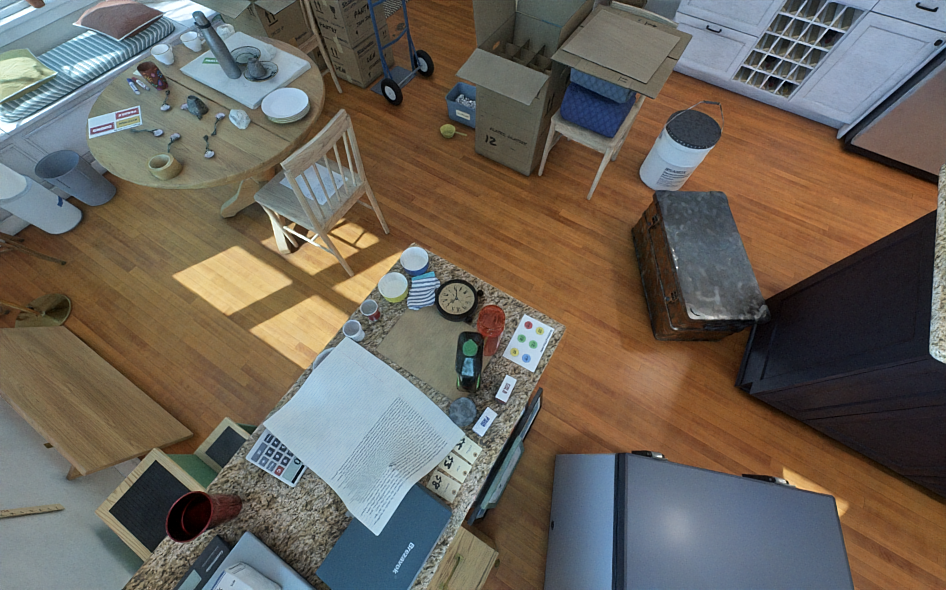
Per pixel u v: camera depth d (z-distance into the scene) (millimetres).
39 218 2074
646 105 2817
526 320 1040
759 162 2570
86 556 1087
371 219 2291
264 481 850
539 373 974
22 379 1505
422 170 2480
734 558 845
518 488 1646
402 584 717
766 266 2191
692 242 1837
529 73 1830
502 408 932
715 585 822
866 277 1457
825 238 2290
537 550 1545
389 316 1039
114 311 1988
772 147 2639
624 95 1741
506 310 1053
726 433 1766
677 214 1914
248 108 1614
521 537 1564
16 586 895
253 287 2067
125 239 2193
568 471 1437
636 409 1808
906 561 1551
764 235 2291
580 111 1924
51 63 2135
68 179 2092
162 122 1565
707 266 1776
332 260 2154
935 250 1190
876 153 2544
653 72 1600
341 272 2120
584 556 1094
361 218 2293
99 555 1118
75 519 1184
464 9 3362
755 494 904
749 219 2345
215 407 1777
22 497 1136
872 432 1489
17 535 1014
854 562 1546
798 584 826
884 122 2363
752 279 1748
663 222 1891
